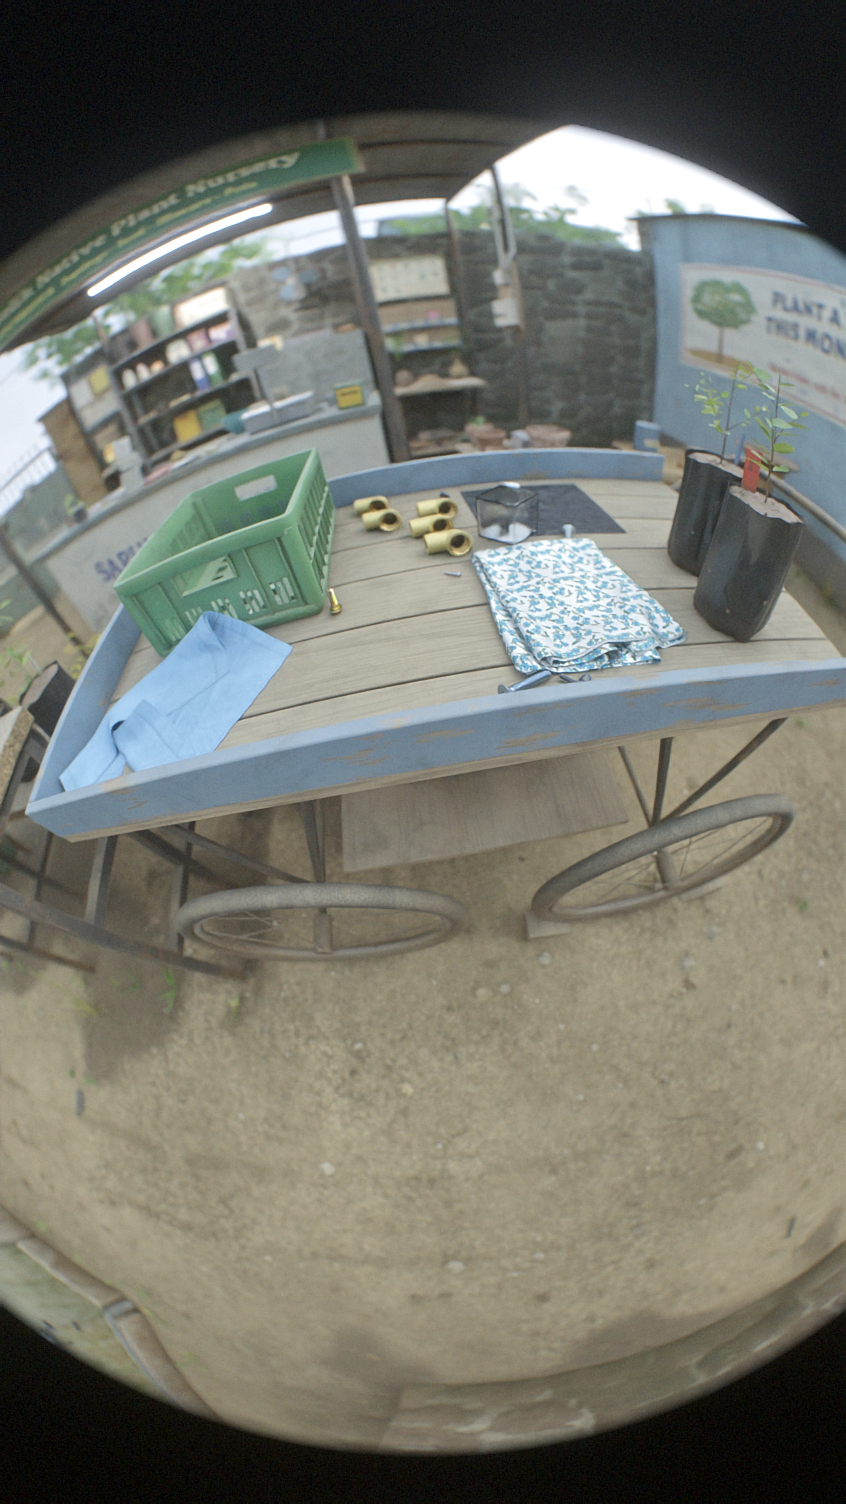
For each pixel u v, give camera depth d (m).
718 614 0.447
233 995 1.035
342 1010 0.989
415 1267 0.566
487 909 1.082
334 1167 0.759
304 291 1.376
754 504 0.319
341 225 0.875
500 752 0.409
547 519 0.661
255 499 0.706
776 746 1.180
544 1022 0.911
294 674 0.523
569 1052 0.860
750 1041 0.755
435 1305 0.473
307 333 1.803
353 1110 0.845
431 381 2.078
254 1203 0.689
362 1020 0.971
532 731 0.385
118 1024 0.993
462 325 1.877
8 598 2.815
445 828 0.854
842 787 1.046
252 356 0.976
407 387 2.098
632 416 2.536
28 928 0.855
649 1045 0.825
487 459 0.737
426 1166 0.746
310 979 1.040
